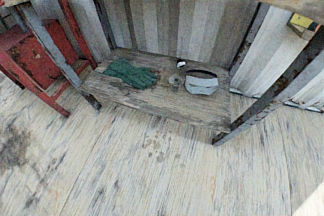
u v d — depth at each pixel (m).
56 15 0.726
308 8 0.094
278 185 0.452
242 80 0.793
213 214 0.395
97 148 0.572
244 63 0.692
